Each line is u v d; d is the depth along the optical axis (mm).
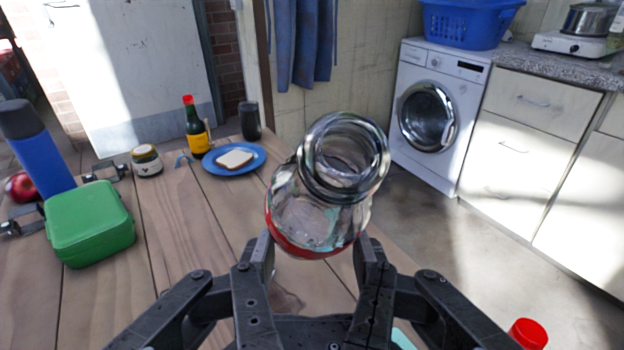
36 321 538
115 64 2190
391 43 1941
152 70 2337
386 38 1903
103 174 914
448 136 1756
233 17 2642
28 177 787
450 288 124
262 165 940
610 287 1261
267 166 935
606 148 1140
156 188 852
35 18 1862
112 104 2289
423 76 1838
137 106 2389
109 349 96
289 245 139
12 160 2445
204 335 129
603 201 1196
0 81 2693
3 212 779
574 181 1260
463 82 1628
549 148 1304
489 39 1567
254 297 112
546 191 1365
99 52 2108
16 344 506
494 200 1599
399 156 2231
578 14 1278
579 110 1176
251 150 991
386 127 2286
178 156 938
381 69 2000
